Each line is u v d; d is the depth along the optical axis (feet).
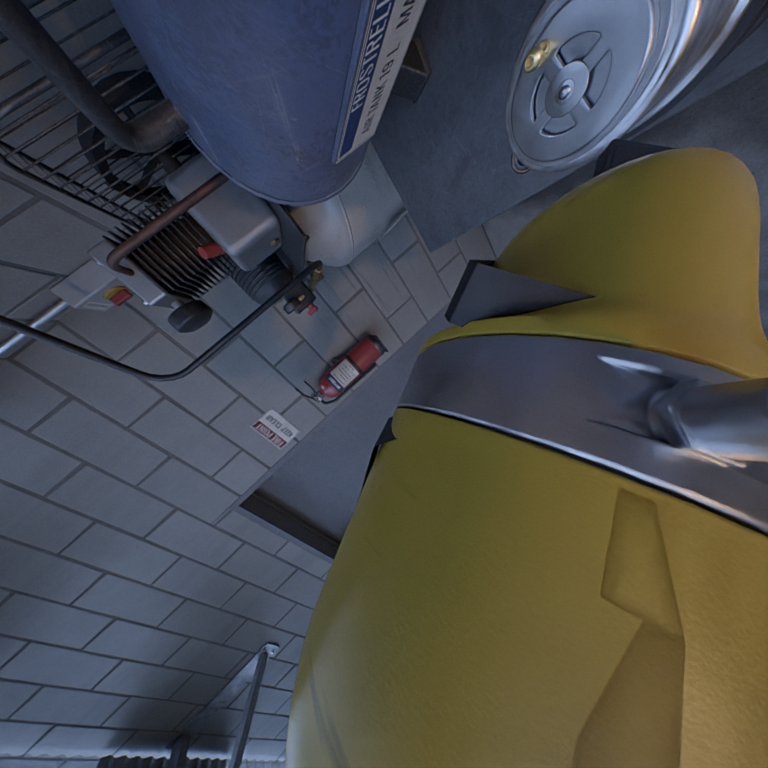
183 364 2.873
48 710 3.259
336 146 0.625
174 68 0.469
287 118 0.516
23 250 1.645
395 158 1.106
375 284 3.485
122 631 3.363
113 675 3.465
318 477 4.431
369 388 4.372
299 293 2.394
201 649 3.889
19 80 1.060
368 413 4.490
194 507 3.316
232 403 3.179
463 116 0.779
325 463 4.414
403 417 0.181
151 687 3.726
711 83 0.440
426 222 1.244
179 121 0.629
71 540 2.891
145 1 0.370
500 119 0.712
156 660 3.650
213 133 0.604
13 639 2.918
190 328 1.540
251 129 0.550
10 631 2.890
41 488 2.673
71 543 2.902
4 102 0.790
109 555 3.077
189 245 1.397
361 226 1.837
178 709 3.998
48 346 2.427
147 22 0.404
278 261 2.204
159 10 0.371
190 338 2.839
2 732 3.120
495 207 0.911
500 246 3.917
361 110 0.556
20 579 2.802
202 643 3.870
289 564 4.115
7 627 2.869
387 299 3.605
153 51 0.463
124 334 2.613
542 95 0.379
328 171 0.737
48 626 3.022
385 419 4.660
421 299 3.815
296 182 0.745
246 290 2.233
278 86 0.448
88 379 2.597
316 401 3.285
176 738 4.089
